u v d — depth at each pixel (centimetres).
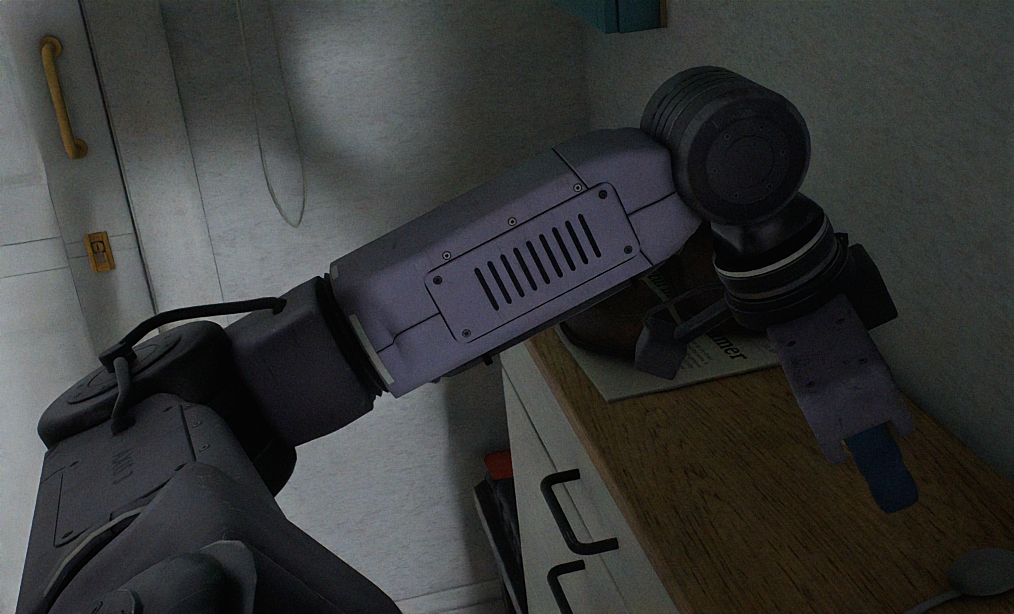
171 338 55.6
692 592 75.5
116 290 179.4
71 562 33.8
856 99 100.0
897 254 97.9
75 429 51.0
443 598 214.5
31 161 170.1
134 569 29.6
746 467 88.2
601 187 54.9
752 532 80.8
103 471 43.6
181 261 178.1
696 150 54.4
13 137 168.1
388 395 197.0
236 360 54.2
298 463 198.1
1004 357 85.3
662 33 144.9
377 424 198.6
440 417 200.9
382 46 174.1
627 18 141.2
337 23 171.4
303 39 171.1
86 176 171.7
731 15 123.0
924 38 88.1
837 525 80.6
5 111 166.5
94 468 44.6
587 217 55.3
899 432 54.0
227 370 54.1
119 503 39.0
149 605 23.7
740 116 54.1
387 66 175.5
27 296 176.6
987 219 84.3
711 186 55.1
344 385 54.8
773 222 57.0
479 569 215.2
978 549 76.7
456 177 184.7
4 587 195.7
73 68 165.5
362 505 204.2
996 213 83.1
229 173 176.3
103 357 54.2
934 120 88.7
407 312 55.5
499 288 55.8
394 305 55.2
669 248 56.9
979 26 81.1
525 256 55.5
